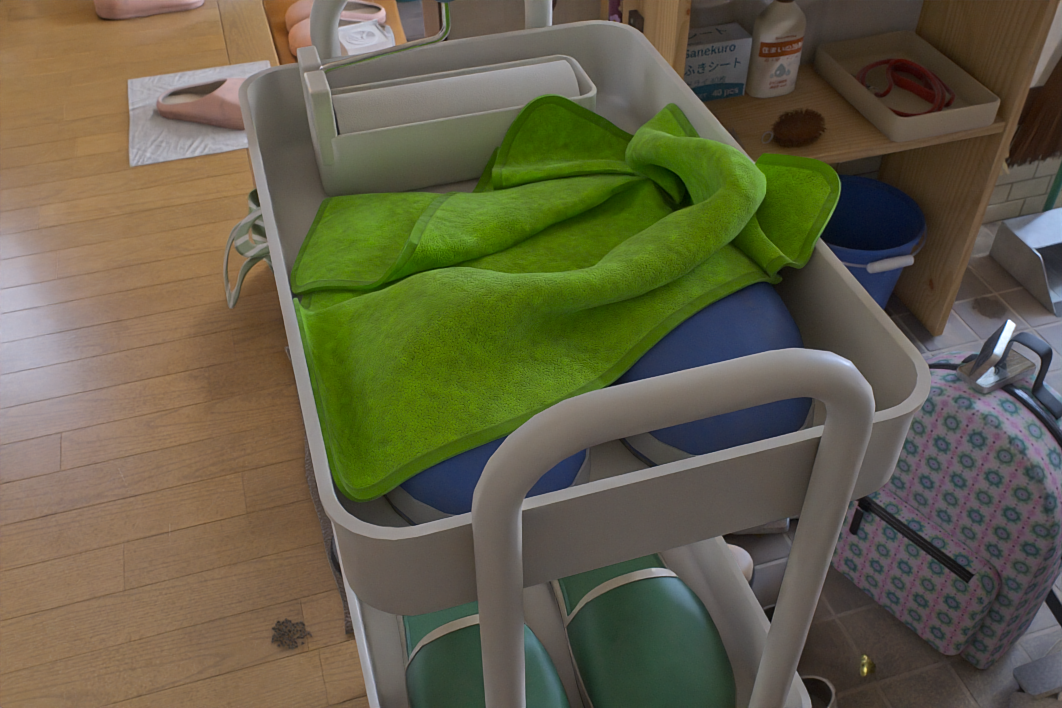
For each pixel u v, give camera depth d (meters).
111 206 1.872
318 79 0.618
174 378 1.539
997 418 1.263
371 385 0.475
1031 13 1.581
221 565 1.290
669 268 0.501
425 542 0.406
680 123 0.655
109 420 1.476
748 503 0.457
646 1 1.456
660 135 0.589
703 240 0.508
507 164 0.661
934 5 1.794
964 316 2.042
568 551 0.440
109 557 1.300
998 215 2.262
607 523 0.435
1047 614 1.540
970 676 1.466
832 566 1.606
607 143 0.696
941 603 1.391
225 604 1.248
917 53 1.820
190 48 2.331
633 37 0.713
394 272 0.567
